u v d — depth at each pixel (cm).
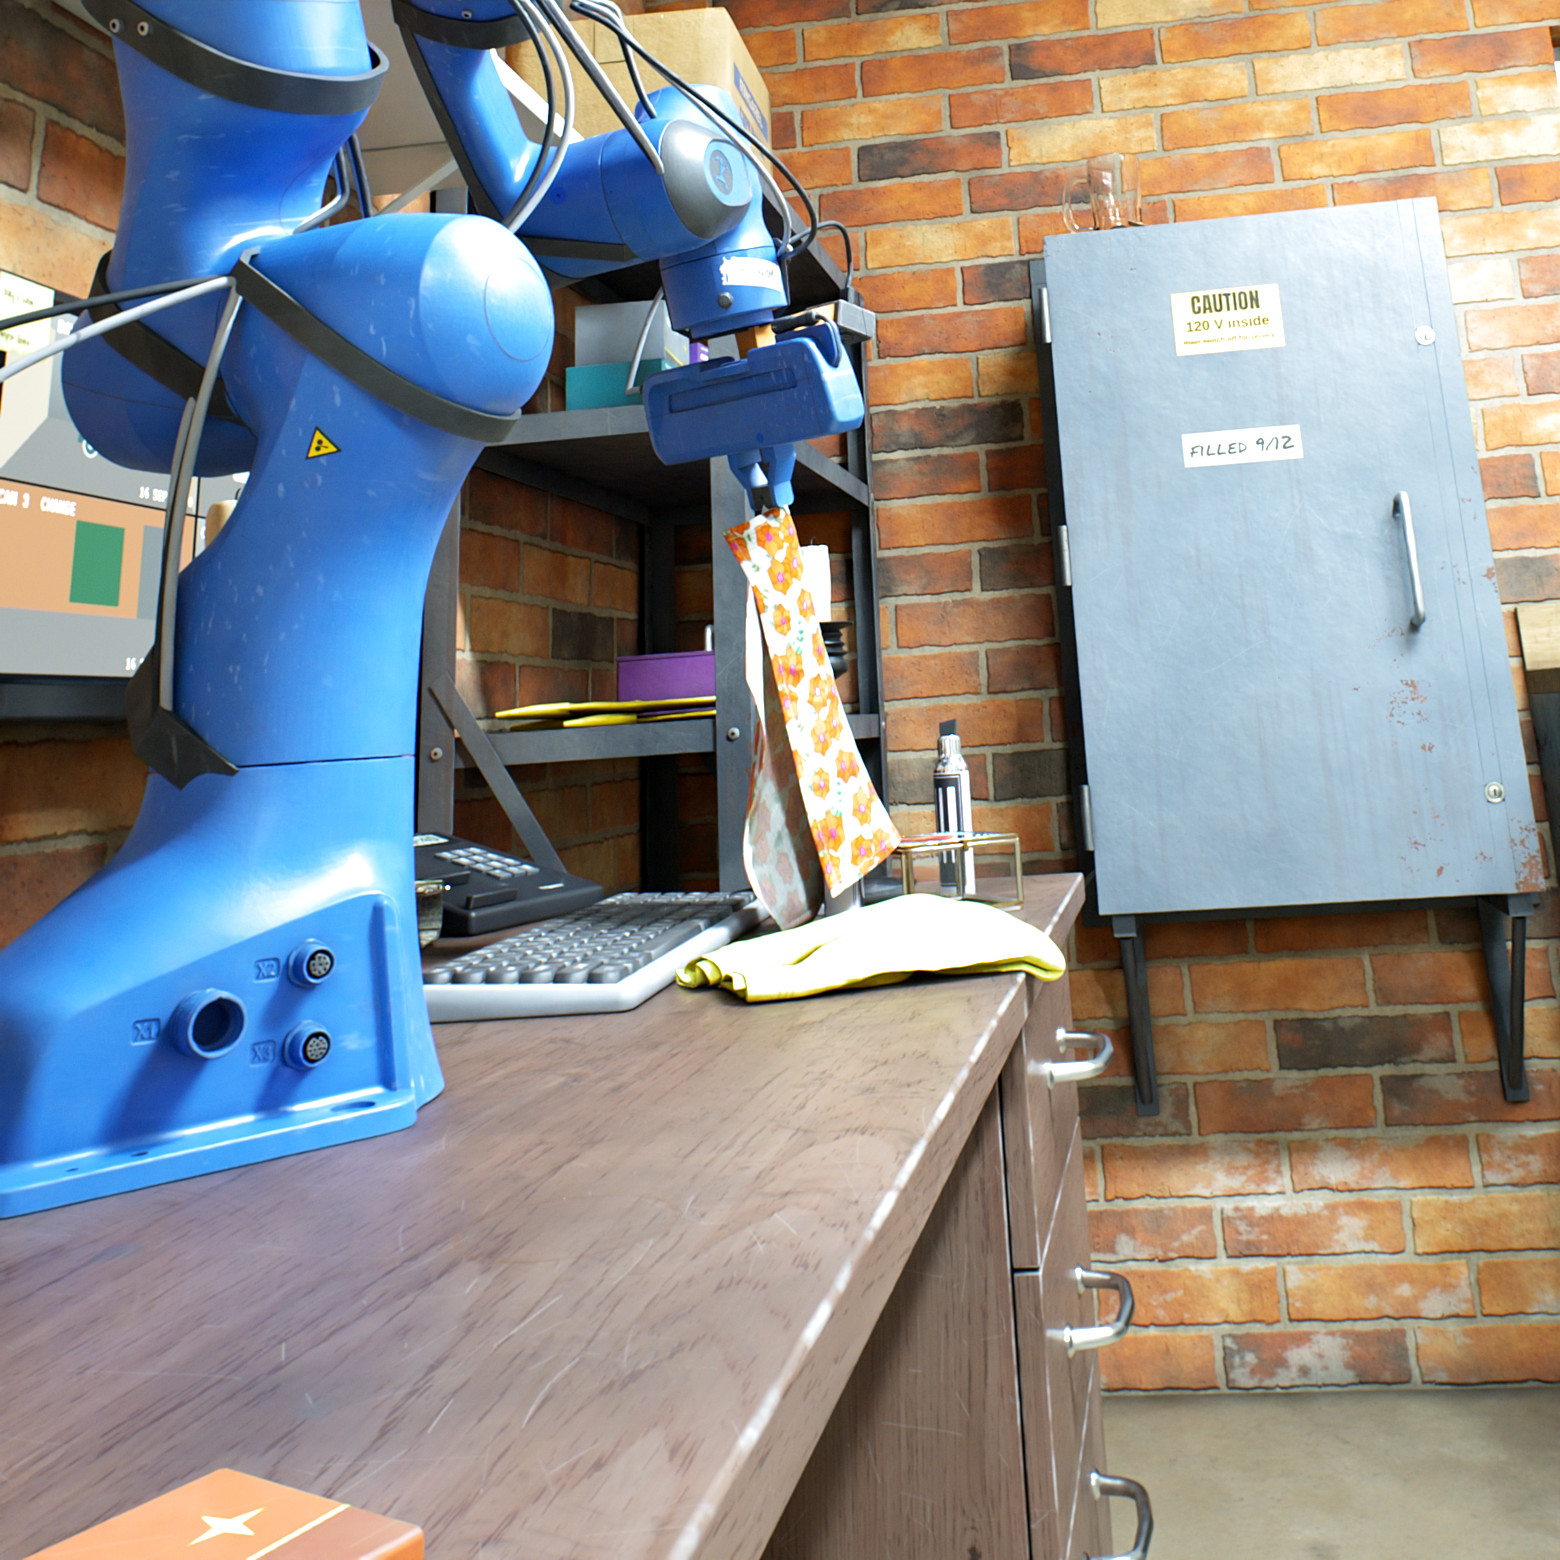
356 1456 33.1
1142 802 207.3
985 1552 96.9
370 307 69.1
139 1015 59.1
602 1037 79.1
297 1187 54.7
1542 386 241.2
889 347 256.7
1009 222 259.7
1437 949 222.2
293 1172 56.8
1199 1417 204.4
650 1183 52.2
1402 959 222.4
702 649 247.4
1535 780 226.4
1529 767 227.0
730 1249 44.9
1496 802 201.5
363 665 69.3
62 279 120.6
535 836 163.2
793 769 120.1
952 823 133.9
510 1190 52.5
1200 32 264.3
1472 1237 212.2
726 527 169.5
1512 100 254.0
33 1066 56.7
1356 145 255.4
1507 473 238.4
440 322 68.9
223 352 70.4
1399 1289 211.7
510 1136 59.9
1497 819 201.1
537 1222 48.7
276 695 67.0
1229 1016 223.4
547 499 211.9
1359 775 204.7
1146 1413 206.7
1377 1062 219.4
